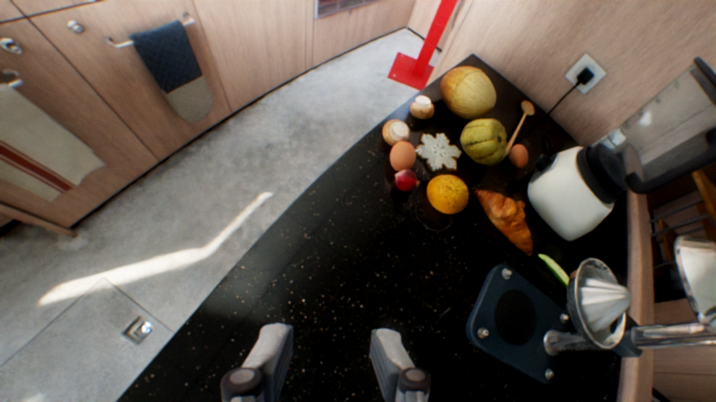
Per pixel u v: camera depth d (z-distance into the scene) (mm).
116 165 776
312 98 1471
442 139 486
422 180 439
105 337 707
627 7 451
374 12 1614
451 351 353
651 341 250
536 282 464
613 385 347
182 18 685
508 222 433
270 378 69
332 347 294
